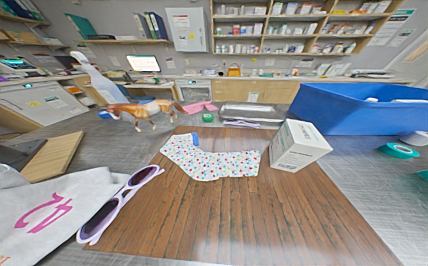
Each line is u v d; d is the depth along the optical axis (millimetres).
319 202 194
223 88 1656
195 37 1424
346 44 1560
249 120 458
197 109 551
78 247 147
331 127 339
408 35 1453
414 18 1335
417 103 247
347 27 1426
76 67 1753
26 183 152
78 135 345
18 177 141
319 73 1785
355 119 299
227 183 223
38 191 154
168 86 1634
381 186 220
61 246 147
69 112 1594
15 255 128
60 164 250
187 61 1865
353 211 183
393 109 269
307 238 155
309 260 138
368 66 1760
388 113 280
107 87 500
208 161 264
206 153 285
